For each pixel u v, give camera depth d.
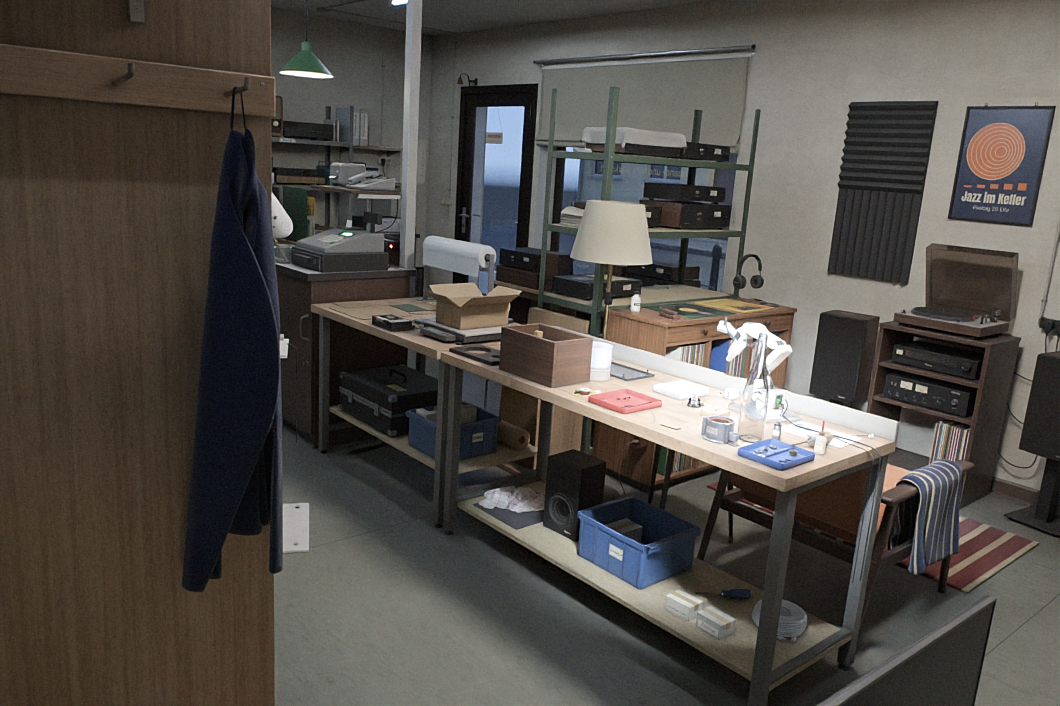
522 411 4.310
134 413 1.475
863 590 2.678
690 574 3.030
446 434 3.508
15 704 1.447
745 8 5.349
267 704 1.785
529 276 6.564
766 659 2.343
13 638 1.423
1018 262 4.281
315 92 7.327
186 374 1.521
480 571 3.239
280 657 2.610
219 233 1.413
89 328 1.398
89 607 1.495
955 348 4.428
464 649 2.718
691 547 3.040
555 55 6.717
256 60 1.484
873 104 4.733
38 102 1.283
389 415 3.925
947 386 4.251
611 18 6.223
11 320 1.321
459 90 7.731
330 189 4.496
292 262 4.506
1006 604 3.253
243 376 1.449
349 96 7.543
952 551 3.084
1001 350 4.106
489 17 6.729
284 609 2.883
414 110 4.405
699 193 4.709
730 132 5.506
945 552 3.068
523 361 3.022
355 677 2.536
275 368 1.472
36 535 1.412
